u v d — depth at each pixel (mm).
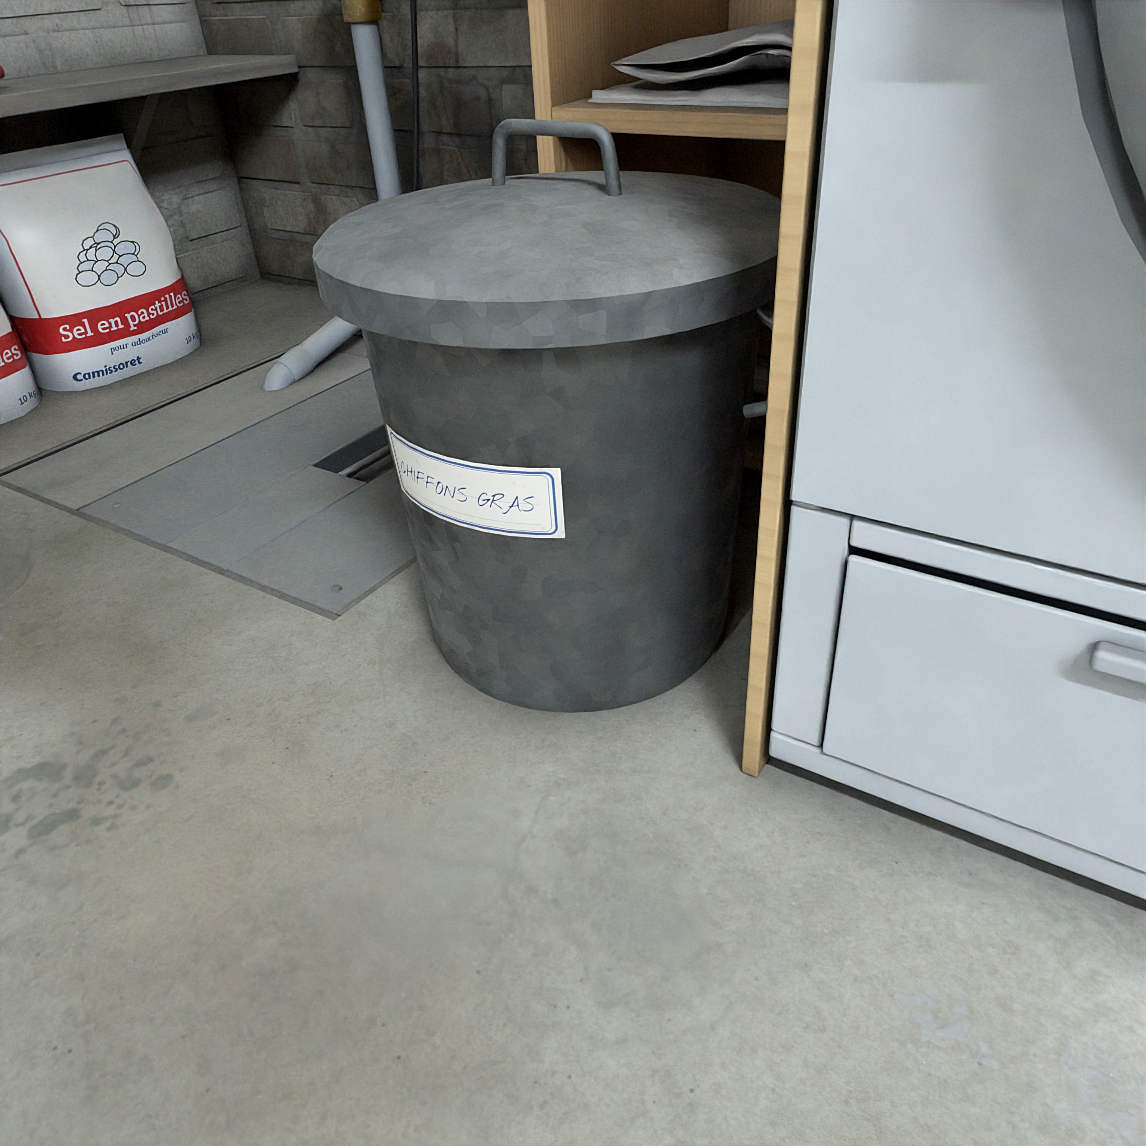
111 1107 405
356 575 759
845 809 526
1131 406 338
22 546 817
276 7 1223
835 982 438
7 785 572
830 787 540
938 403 376
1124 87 269
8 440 1011
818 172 371
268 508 862
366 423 1013
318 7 1187
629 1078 405
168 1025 436
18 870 517
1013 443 368
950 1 308
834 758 507
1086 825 436
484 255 449
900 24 319
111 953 470
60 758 589
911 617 432
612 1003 435
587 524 513
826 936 459
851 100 339
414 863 508
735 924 467
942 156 332
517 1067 412
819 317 386
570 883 492
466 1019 431
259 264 1488
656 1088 401
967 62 314
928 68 321
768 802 533
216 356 1204
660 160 861
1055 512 372
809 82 345
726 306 450
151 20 1256
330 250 490
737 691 613
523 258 443
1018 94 310
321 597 735
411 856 512
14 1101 409
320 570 768
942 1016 422
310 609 716
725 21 894
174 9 1278
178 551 798
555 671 580
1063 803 437
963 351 361
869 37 326
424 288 434
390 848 517
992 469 378
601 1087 403
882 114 336
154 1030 434
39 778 575
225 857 518
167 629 702
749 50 803
